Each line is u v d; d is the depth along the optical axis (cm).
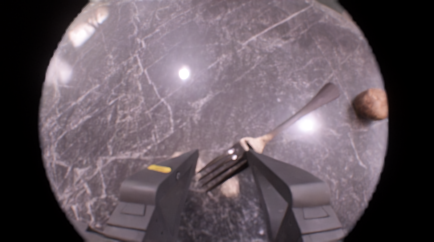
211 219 13.1
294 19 22.0
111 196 13.5
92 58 19.1
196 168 14.5
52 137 15.3
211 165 13.3
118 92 17.2
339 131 15.9
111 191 13.7
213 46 19.6
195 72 18.2
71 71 18.4
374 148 15.2
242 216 13.2
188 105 16.7
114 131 15.7
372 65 19.6
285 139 15.6
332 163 14.7
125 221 5.9
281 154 15.1
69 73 18.3
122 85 17.6
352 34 21.7
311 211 6.1
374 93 14.5
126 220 6.0
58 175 13.9
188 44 19.7
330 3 28.3
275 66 18.6
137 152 15.0
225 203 13.5
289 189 6.6
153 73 18.1
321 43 20.4
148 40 20.0
